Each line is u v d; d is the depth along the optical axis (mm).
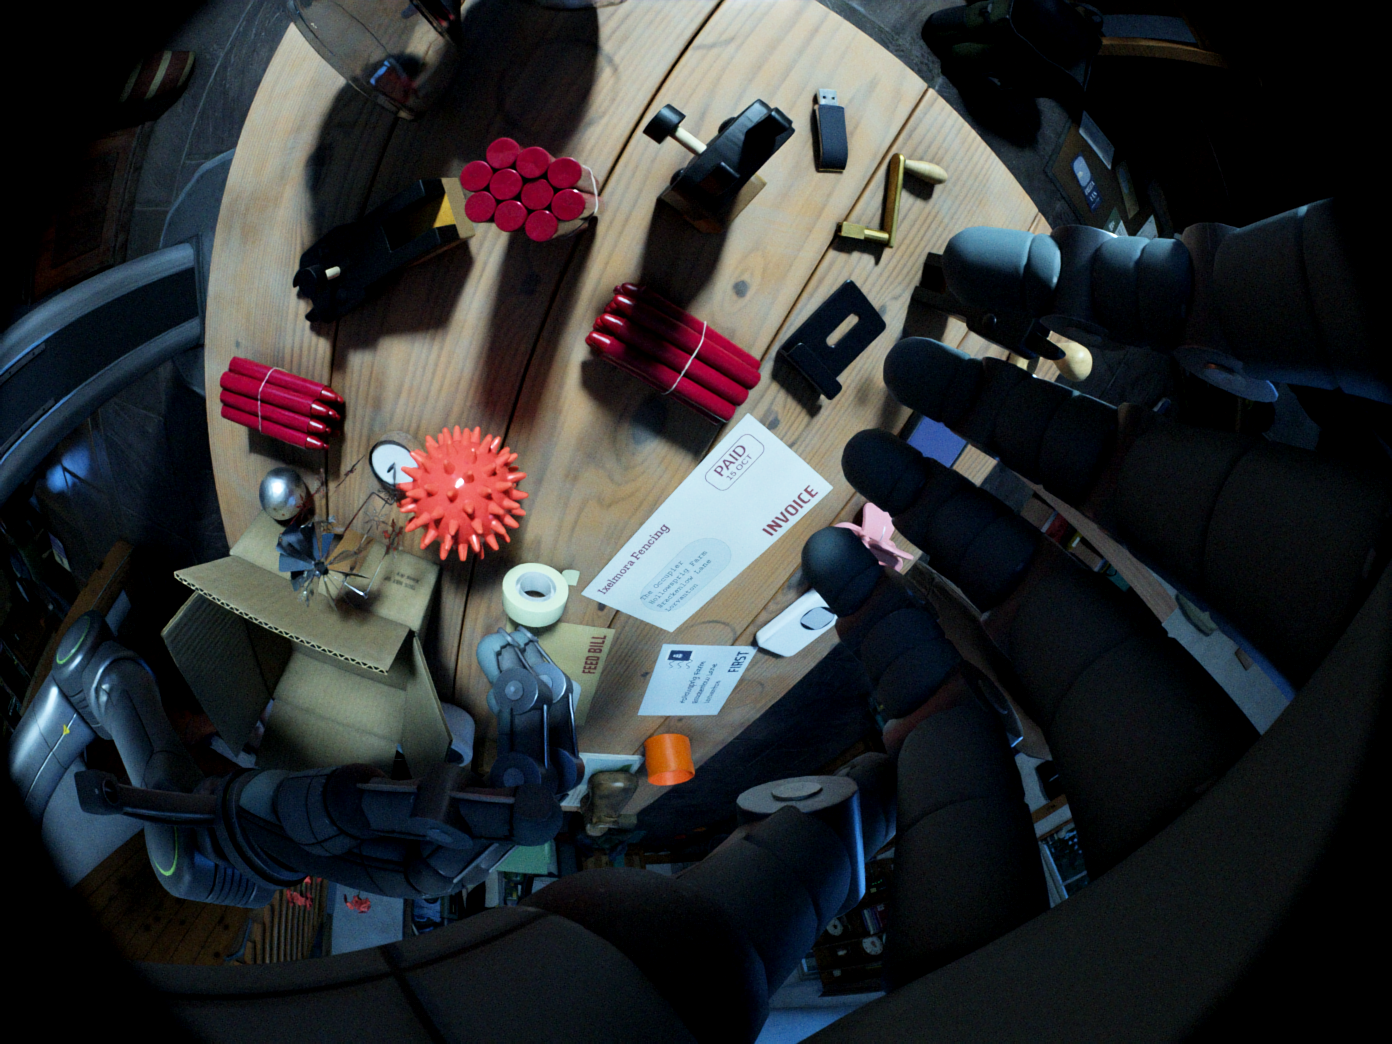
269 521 250
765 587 428
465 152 166
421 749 310
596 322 232
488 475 239
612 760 629
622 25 131
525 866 756
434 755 279
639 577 389
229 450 228
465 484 230
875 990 1820
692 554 382
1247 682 858
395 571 308
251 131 93
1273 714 618
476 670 443
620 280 237
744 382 256
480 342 243
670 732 599
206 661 189
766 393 300
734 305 257
